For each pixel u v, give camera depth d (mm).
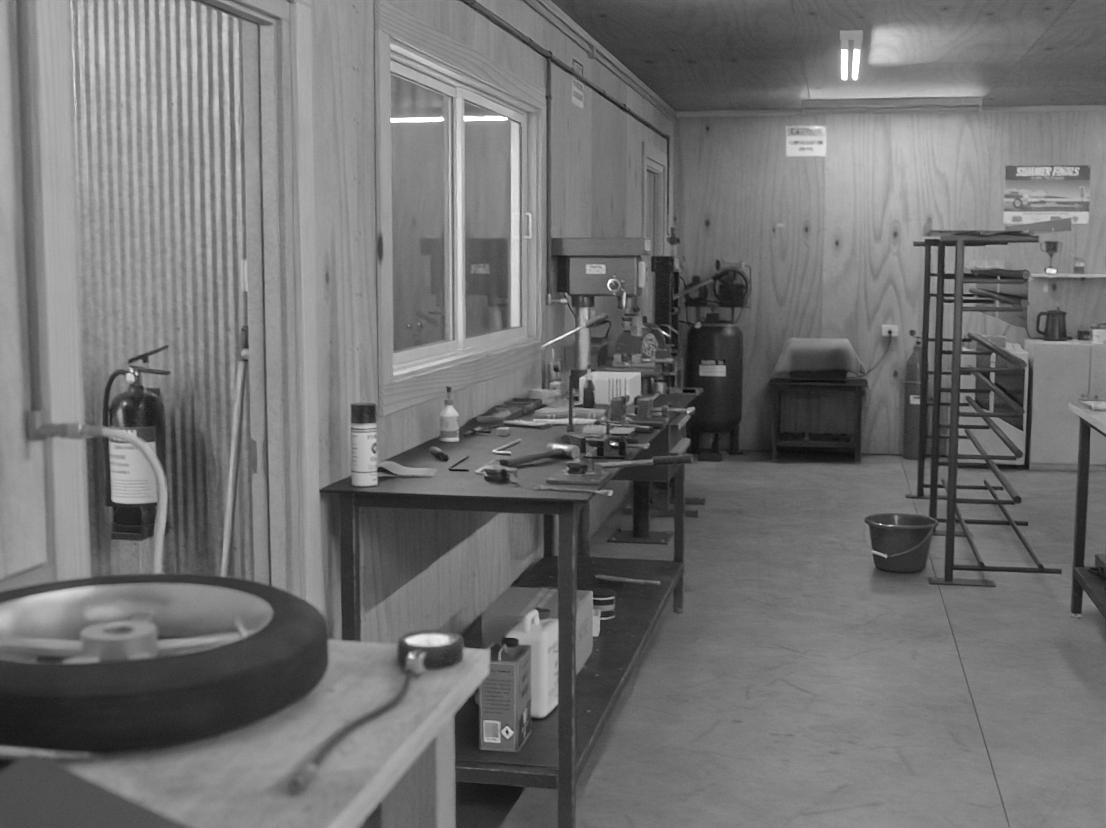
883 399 10531
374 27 3810
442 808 2064
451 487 3490
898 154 10304
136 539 3662
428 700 1875
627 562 5851
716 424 10359
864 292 10470
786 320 10614
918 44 7206
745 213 10585
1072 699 4712
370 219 3830
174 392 3789
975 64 7934
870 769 4075
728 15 6375
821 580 6476
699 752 4222
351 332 3704
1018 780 3980
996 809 3770
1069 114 10024
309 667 1817
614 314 8034
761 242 10585
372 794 1588
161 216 3741
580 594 4461
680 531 5843
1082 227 10095
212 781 1580
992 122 10141
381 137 3844
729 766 4104
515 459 3824
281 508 3317
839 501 8574
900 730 4412
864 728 4433
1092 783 3951
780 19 6475
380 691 1913
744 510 8271
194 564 3842
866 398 10557
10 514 2181
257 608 1989
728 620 5764
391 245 3955
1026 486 9130
